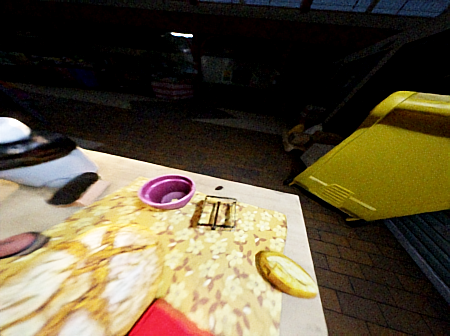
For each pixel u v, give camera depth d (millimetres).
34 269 210
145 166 555
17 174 323
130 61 8502
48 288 190
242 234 354
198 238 332
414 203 793
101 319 180
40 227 313
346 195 1058
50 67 4949
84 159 431
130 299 199
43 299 181
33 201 366
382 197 900
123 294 200
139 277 220
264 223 389
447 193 679
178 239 325
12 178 331
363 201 1005
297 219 416
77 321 171
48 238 291
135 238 271
